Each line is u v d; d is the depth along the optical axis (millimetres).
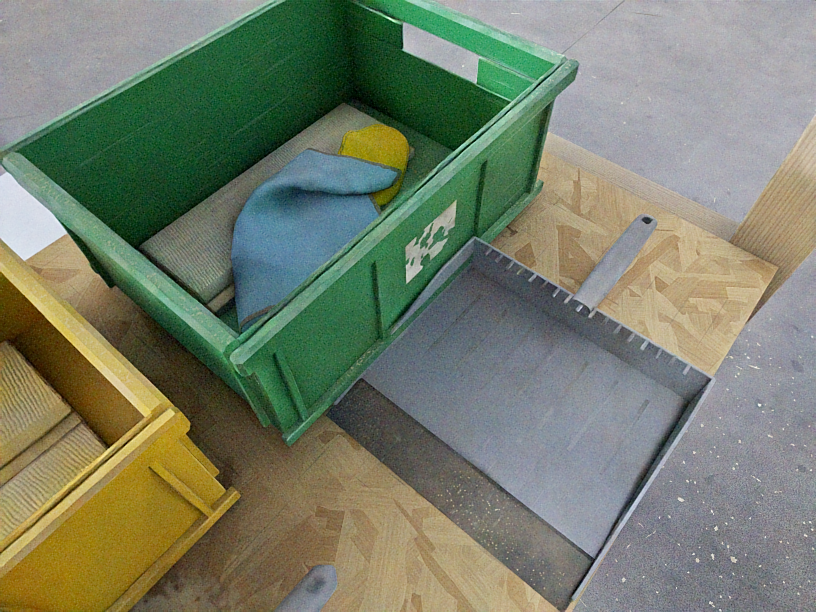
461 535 442
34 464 444
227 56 555
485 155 455
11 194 985
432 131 679
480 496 454
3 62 1232
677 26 1271
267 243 562
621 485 458
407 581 424
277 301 534
